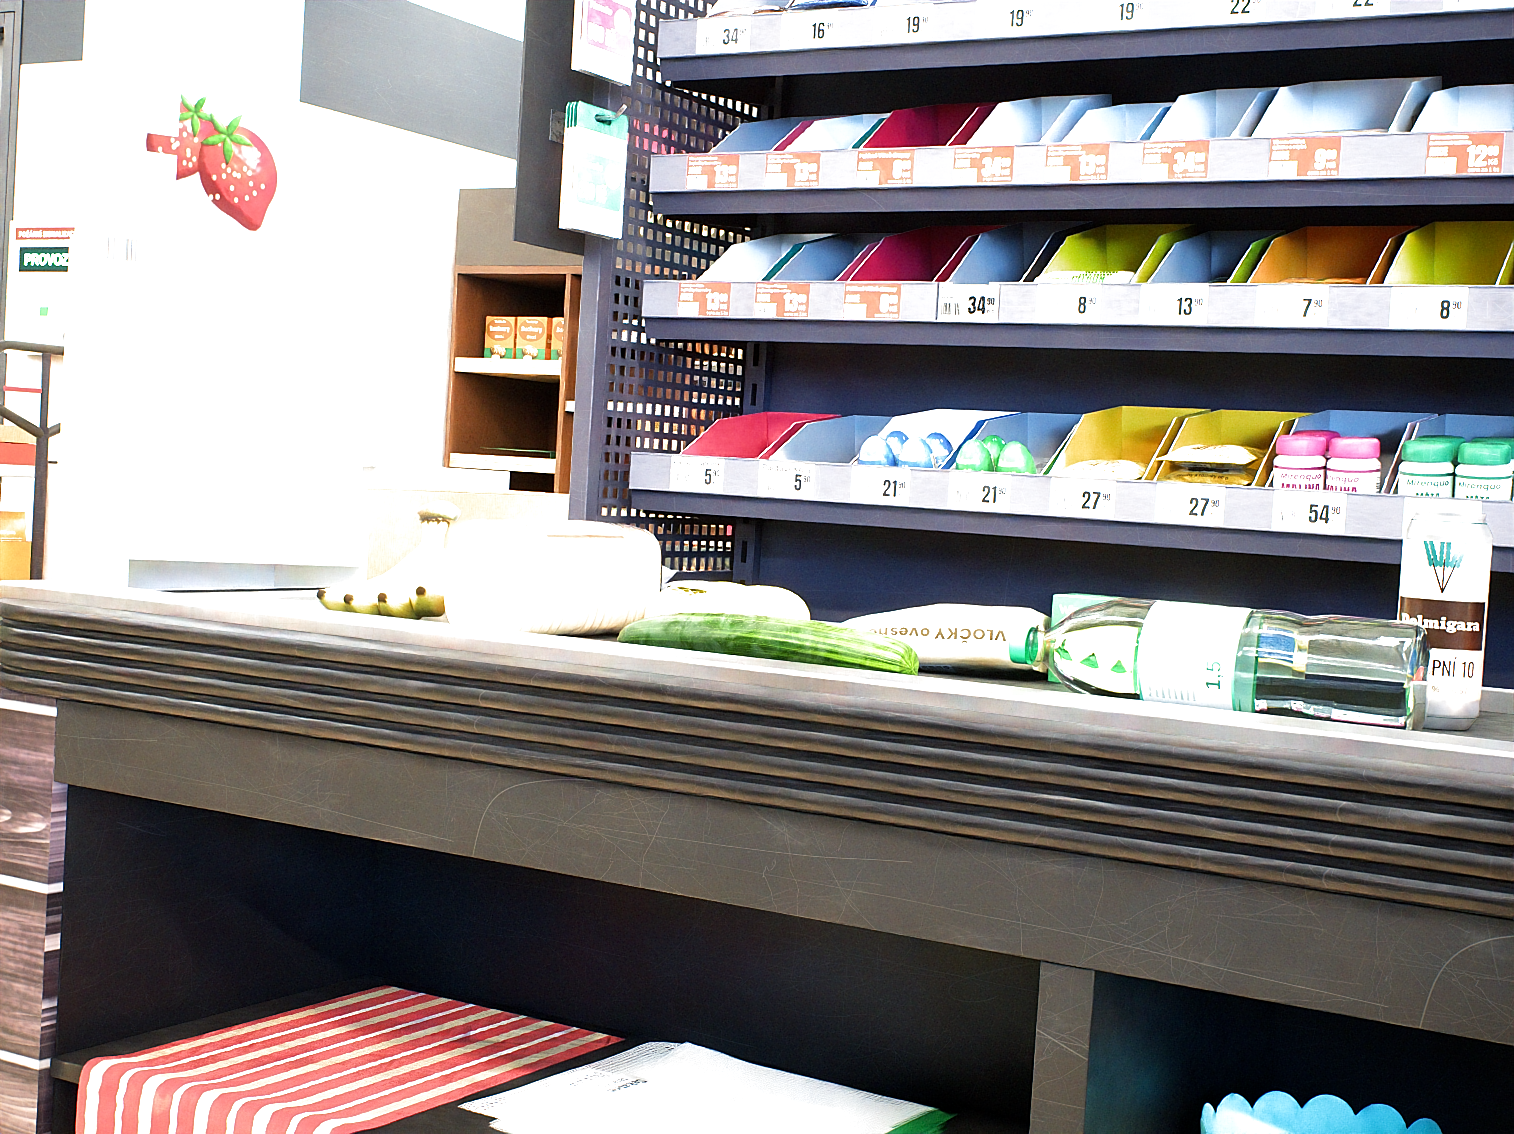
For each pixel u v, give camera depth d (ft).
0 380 19.106
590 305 7.786
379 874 7.631
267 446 9.375
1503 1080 5.654
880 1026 6.603
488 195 21.899
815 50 7.623
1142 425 7.803
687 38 7.874
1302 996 4.408
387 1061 6.551
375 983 7.525
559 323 21.978
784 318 7.665
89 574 8.429
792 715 4.962
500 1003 7.356
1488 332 6.454
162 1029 6.765
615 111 7.778
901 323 7.469
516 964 7.320
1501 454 6.465
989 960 6.413
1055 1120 4.704
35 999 6.359
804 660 5.590
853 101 8.499
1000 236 7.836
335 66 20.445
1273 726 4.501
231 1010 7.052
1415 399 7.381
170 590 7.209
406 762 5.625
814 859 4.997
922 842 4.853
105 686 6.143
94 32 8.857
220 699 5.923
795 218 8.638
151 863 6.689
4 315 19.075
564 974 7.217
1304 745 4.463
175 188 9.080
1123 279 7.130
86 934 6.476
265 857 7.139
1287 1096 5.350
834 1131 5.929
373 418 21.308
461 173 22.232
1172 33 6.960
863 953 6.632
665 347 8.259
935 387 8.321
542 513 15.932
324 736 5.702
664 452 8.309
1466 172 6.449
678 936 6.982
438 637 5.643
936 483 7.344
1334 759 4.358
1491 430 7.170
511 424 23.110
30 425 17.262
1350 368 7.495
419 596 6.532
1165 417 7.754
